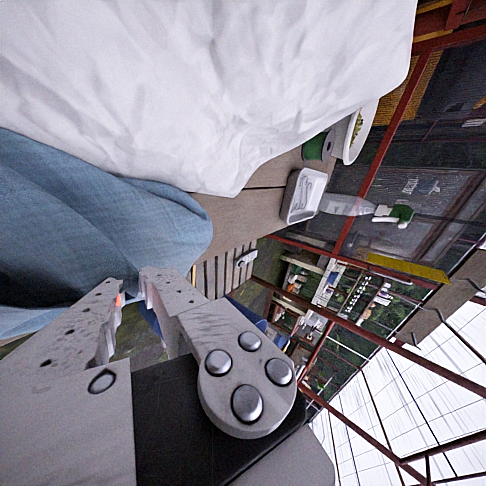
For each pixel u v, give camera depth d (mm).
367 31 93
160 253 139
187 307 65
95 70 78
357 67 109
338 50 99
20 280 99
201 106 113
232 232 297
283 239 1110
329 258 2531
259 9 81
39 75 73
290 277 3177
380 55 104
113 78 82
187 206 159
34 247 81
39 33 66
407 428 2387
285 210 388
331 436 4203
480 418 1693
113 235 125
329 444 4206
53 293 98
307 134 164
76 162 99
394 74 117
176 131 113
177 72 96
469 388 596
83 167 101
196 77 107
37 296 102
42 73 73
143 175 138
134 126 101
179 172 146
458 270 513
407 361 2609
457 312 2095
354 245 890
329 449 4158
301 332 3753
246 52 95
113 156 113
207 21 87
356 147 486
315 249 999
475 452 1676
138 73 85
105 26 72
